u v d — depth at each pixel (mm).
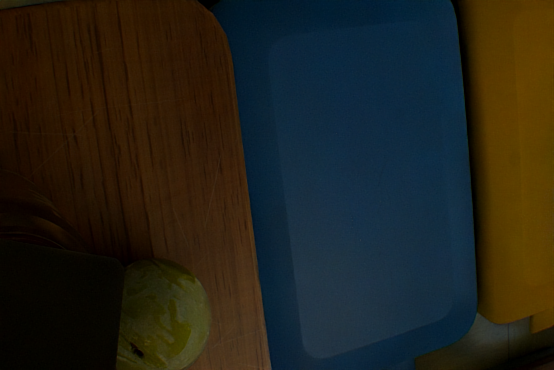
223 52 301
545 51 718
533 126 723
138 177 294
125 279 267
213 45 299
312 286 645
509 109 710
